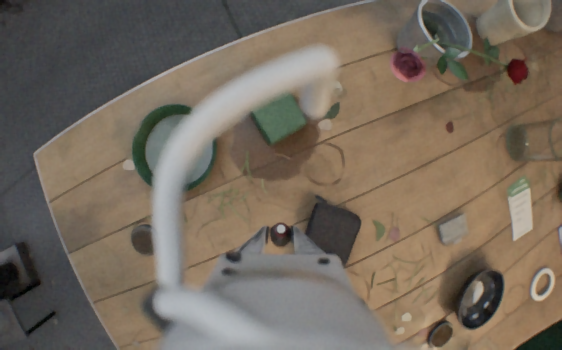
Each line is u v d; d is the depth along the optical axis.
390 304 0.650
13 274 1.353
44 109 1.461
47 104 1.460
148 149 0.611
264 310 0.064
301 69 0.068
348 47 0.610
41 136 1.472
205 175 0.580
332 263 0.153
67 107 1.467
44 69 1.442
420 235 0.640
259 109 0.538
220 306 0.059
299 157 0.623
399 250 0.641
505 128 0.630
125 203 0.621
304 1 1.461
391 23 0.607
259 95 0.071
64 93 1.460
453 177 0.634
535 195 0.645
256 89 0.070
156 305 0.077
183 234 0.628
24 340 1.562
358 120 0.621
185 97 0.610
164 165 0.075
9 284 1.316
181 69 0.605
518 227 0.646
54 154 0.609
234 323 0.056
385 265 0.643
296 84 0.071
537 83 0.623
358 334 0.060
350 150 0.624
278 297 0.071
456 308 0.615
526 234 0.652
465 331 0.665
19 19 1.405
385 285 0.646
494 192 0.639
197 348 0.054
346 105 0.618
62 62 1.445
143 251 0.608
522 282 0.662
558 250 0.661
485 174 0.636
